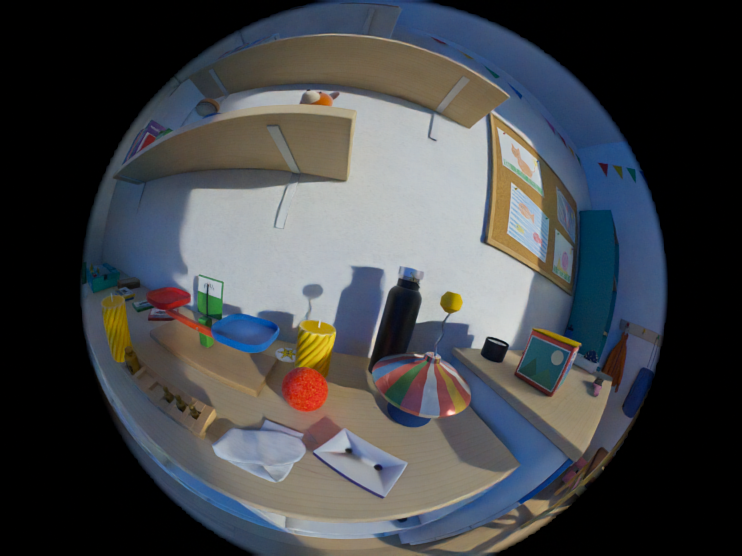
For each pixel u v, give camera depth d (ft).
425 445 0.644
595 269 1.598
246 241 1.233
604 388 0.551
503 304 1.737
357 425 0.731
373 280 1.456
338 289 1.422
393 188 1.361
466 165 1.421
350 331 1.491
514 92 1.291
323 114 0.529
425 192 1.407
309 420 0.681
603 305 1.348
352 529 0.468
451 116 1.252
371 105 1.174
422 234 1.461
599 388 0.564
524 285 1.769
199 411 0.382
